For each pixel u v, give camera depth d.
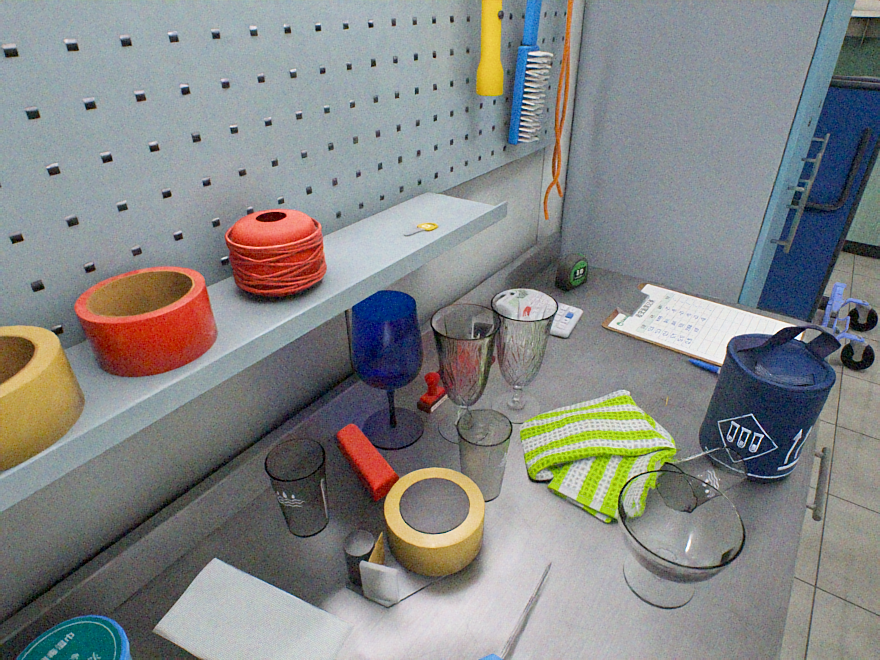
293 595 0.550
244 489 0.637
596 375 0.868
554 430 0.718
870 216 3.169
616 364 0.893
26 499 0.469
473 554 0.574
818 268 1.936
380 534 0.552
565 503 0.649
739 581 0.558
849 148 1.729
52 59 0.368
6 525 0.461
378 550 0.552
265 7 0.487
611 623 0.522
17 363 0.374
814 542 1.566
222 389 0.616
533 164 1.091
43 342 0.354
